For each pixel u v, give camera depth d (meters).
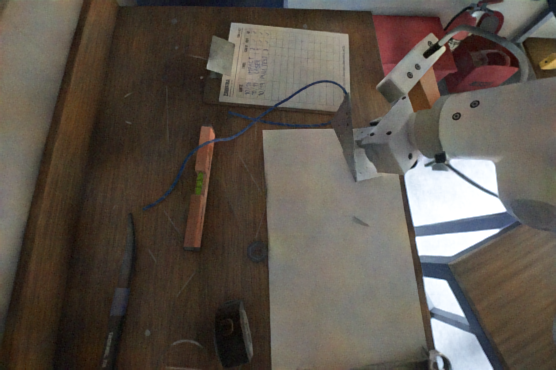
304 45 0.581
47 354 0.369
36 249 0.358
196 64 0.554
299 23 0.607
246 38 0.576
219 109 0.525
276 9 0.615
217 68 0.533
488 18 1.542
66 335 0.392
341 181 0.496
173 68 0.547
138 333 0.400
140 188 0.467
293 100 0.536
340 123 0.412
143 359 0.390
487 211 1.474
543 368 0.427
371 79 0.572
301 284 0.437
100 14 0.515
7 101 0.337
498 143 0.227
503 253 0.481
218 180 0.481
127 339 0.397
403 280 0.449
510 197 0.253
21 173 0.358
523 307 0.454
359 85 0.565
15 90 0.349
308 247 0.455
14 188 0.347
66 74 0.437
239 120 0.521
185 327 0.407
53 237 0.389
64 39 0.442
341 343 0.414
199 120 0.515
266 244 0.453
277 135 0.515
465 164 1.554
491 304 0.453
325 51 0.580
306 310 0.425
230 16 0.599
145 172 0.477
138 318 0.406
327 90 0.549
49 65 0.409
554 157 0.203
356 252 0.458
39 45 0.389
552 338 0.442
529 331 0.443
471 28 0.222
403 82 0.250
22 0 0.358
